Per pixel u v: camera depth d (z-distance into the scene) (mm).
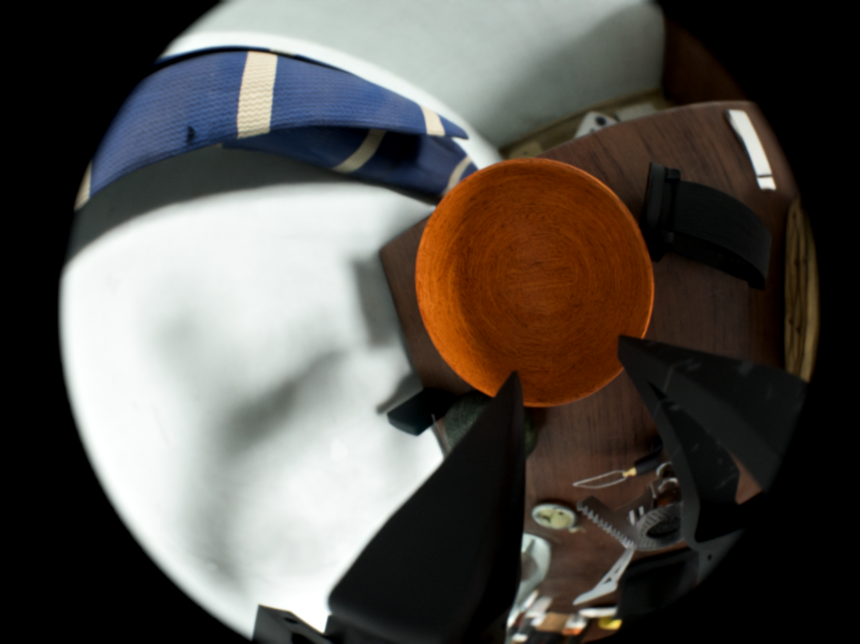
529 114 627
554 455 155
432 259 136
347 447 170
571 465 146
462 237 137
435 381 219
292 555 89
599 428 130
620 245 82
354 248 227
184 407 82
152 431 52
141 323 65
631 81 344
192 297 103
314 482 137
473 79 437
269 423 130
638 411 111
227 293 127
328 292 196
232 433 105
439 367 212
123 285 50
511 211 122
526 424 137
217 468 85
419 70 375
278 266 163
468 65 380
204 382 100
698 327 80
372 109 114
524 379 123
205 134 53
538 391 111
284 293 164
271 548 81
